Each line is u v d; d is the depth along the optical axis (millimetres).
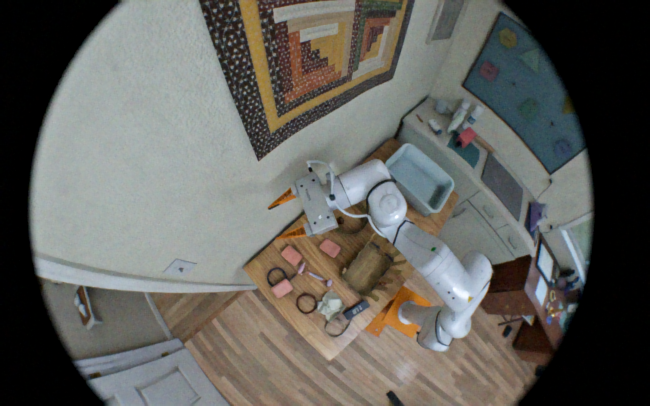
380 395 1124
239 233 652
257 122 348
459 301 282
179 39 141
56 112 65
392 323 808
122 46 92
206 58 190
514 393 758
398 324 803
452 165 996
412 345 1297
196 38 156
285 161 550
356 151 941
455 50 758
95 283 228
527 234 744
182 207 362
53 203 106
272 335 1381
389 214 332
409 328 790
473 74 771
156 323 1259
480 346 1184
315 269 871
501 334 1185
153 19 95
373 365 1254
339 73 392
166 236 372
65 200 126
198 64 189
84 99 92
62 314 384
